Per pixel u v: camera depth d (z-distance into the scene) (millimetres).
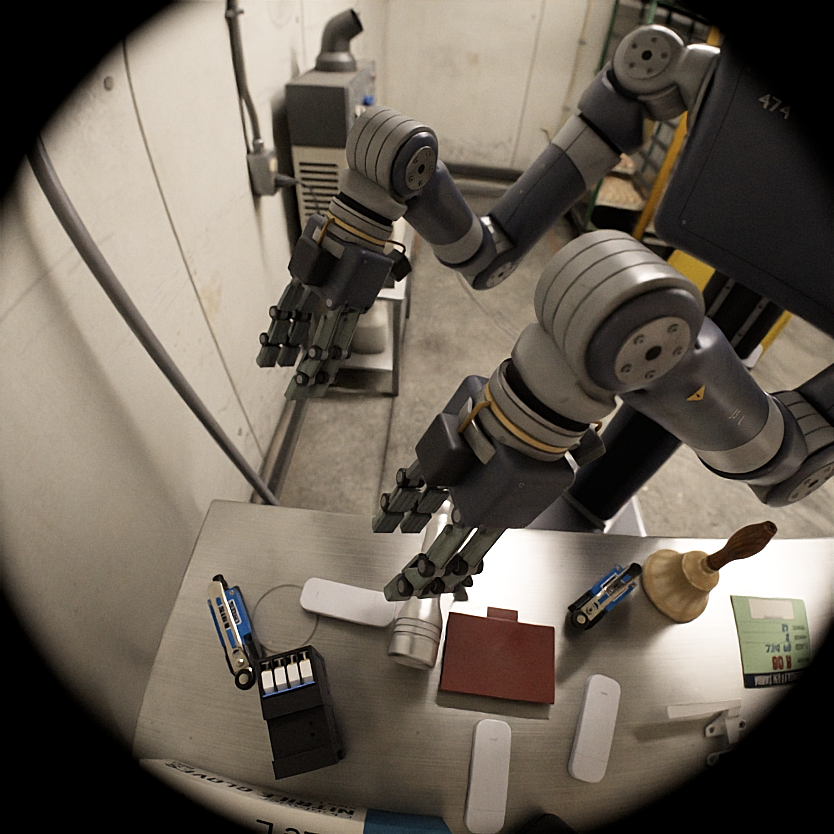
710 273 1741
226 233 870
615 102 445
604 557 449
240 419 1050
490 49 2436
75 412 500
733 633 395
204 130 716
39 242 407
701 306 179
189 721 316
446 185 398
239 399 1031
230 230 886
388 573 423
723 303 646
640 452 927
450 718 340
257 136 885
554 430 215
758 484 322
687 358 192
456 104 2713
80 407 509
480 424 241
